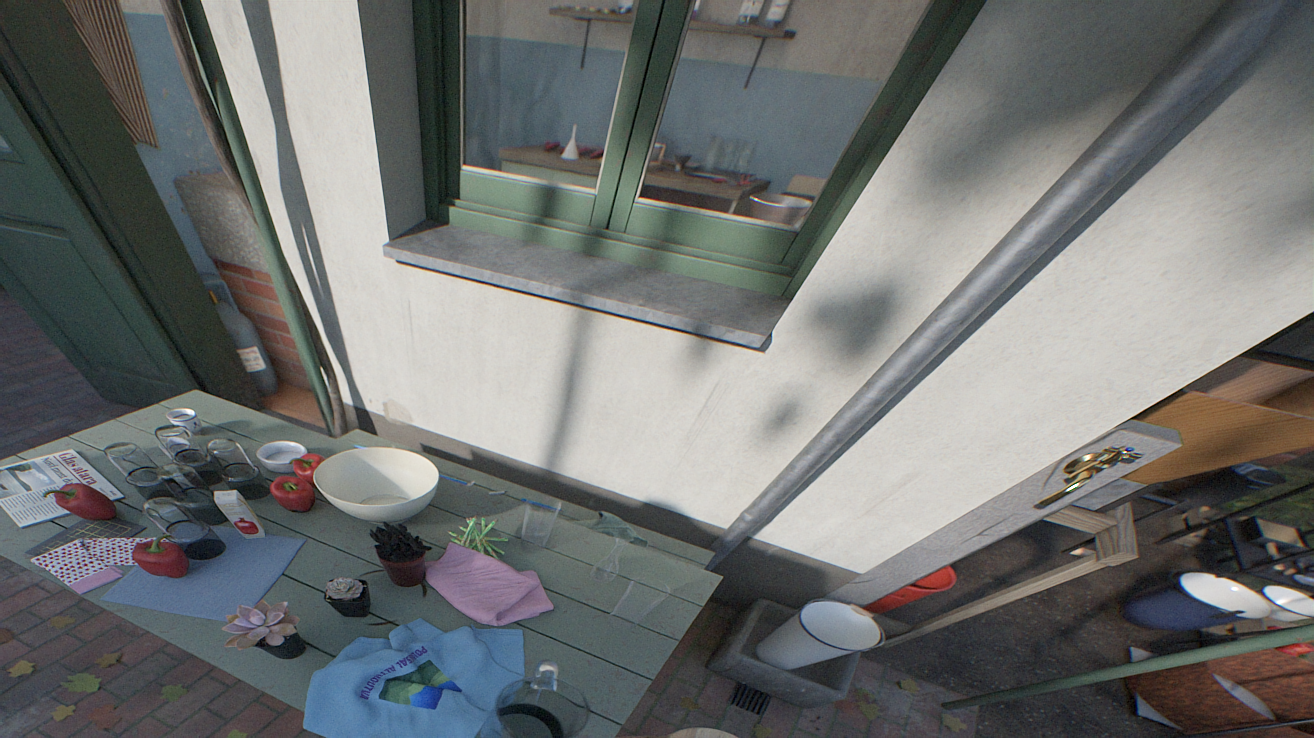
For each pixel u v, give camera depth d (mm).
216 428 946
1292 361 1866
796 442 1064
